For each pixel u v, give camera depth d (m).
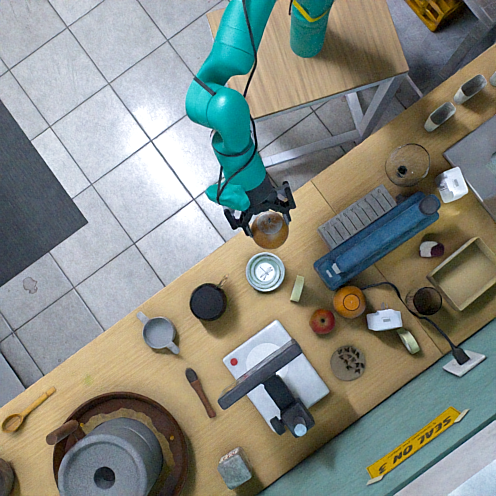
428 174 1.447
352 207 1.389
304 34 1.423
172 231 2.323
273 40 1.567
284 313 1.439
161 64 2.372
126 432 1.297
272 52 1.565
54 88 2.383
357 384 1.420
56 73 2.387
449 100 1.458
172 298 1.452
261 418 1.424
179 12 2.383
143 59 2.376
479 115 1.452
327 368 1.425
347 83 1.551
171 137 2.350
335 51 1.558
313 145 2.184
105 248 2.330
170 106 2.358
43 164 2.360
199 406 1.432
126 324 1.453
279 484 1.377
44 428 1.444
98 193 2.346
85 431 1.417
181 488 1.373
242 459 1.344
